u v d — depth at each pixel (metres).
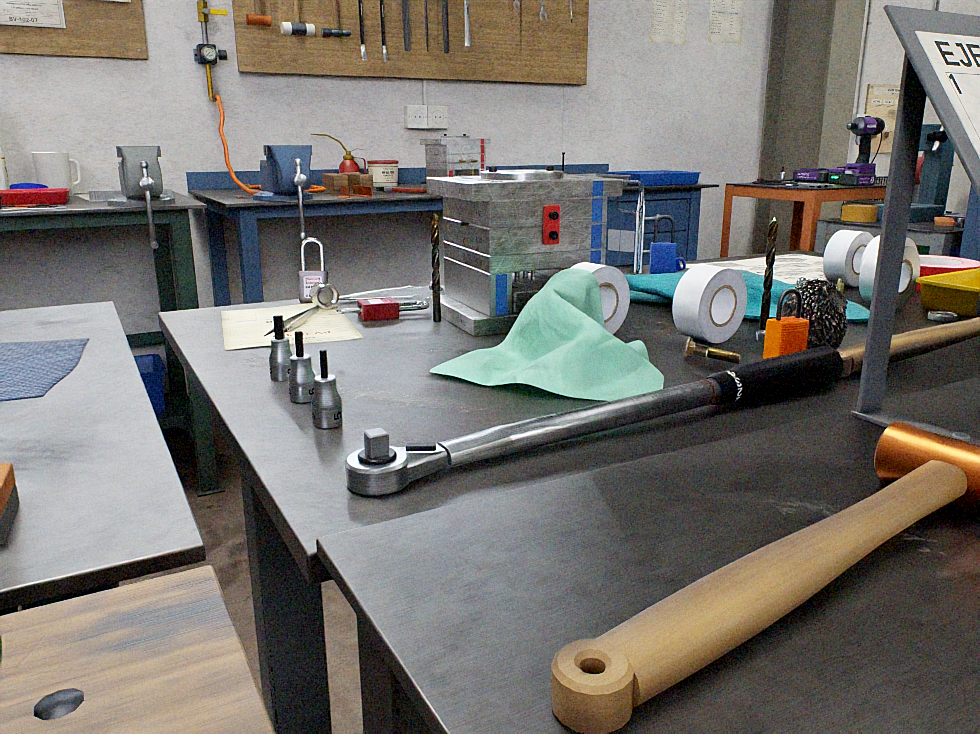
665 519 0.411
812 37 3.683
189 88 2.618
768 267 0.864
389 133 2.986
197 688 0.285
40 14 2.352
